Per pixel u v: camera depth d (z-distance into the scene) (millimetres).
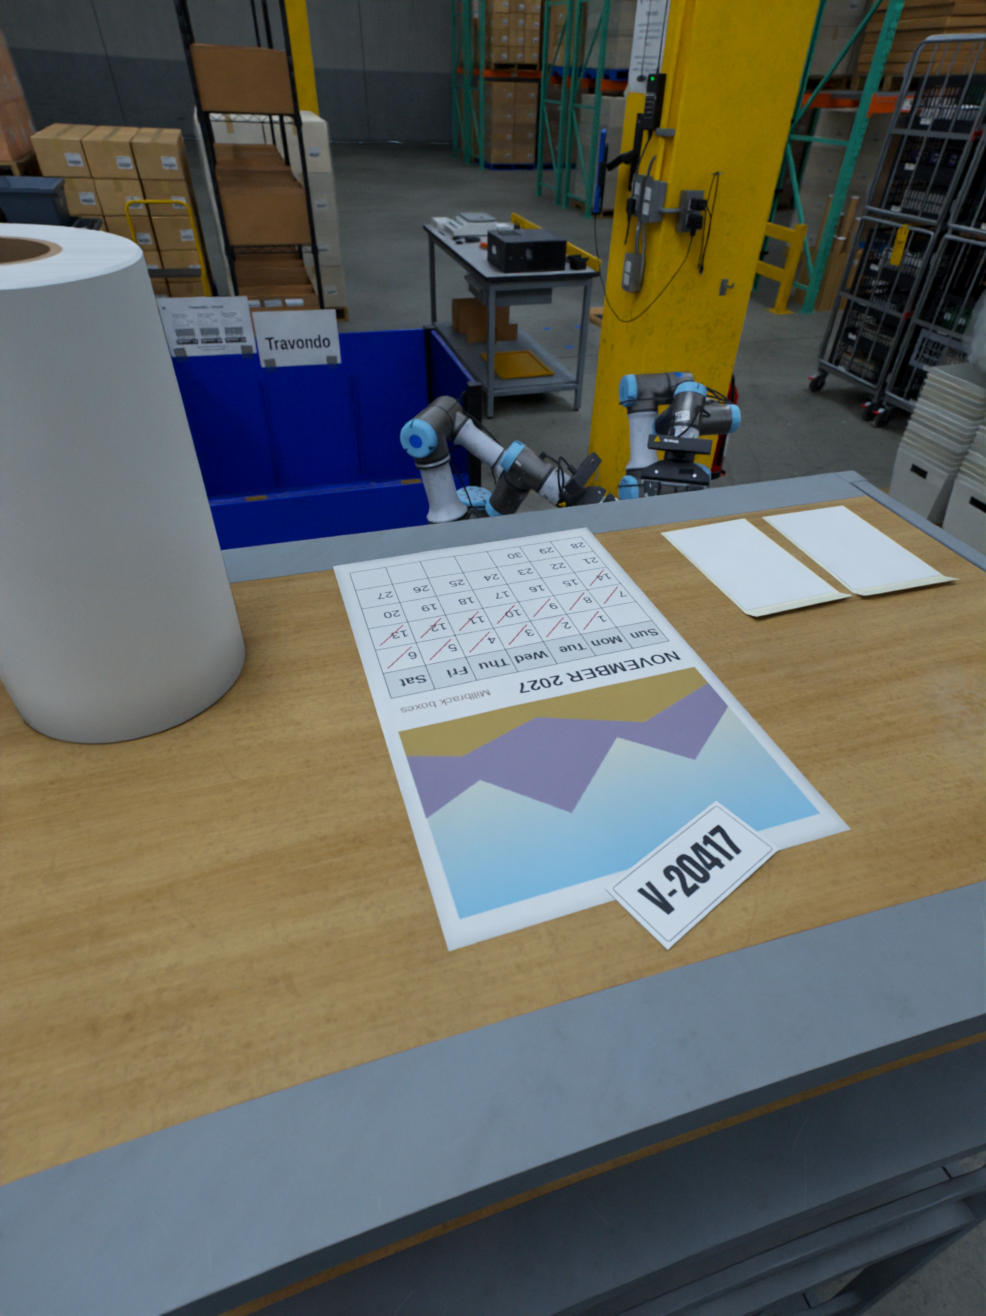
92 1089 362
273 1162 340
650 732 561
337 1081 365
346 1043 379
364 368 3426
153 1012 390
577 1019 391
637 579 730
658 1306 743
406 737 550
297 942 421
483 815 495
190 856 465
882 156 4721
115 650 494
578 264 4644
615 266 2621
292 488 3660
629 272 2435
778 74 2141
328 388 3432
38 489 418
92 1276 311
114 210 5918
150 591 488
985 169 4353
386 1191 332
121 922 429
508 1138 348
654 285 2396
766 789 519
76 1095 360
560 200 12719
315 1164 339
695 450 1445
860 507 862
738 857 471
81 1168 338
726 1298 865
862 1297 1203
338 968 410
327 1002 395
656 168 2215
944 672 626
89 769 520
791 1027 392
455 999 398
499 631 657
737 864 467
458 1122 353
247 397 3353
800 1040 387
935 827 497
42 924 428
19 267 391
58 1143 345
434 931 428
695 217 2216
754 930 434
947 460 3526
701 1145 628
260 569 728
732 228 2360
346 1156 342
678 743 552
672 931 430
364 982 404
